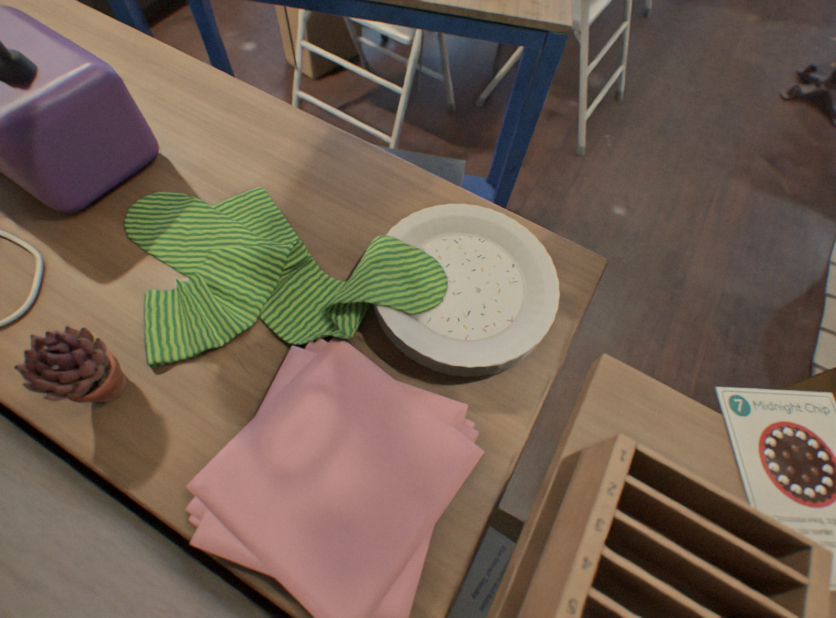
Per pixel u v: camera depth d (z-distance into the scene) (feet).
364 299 1.282
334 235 1.546
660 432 1.106
